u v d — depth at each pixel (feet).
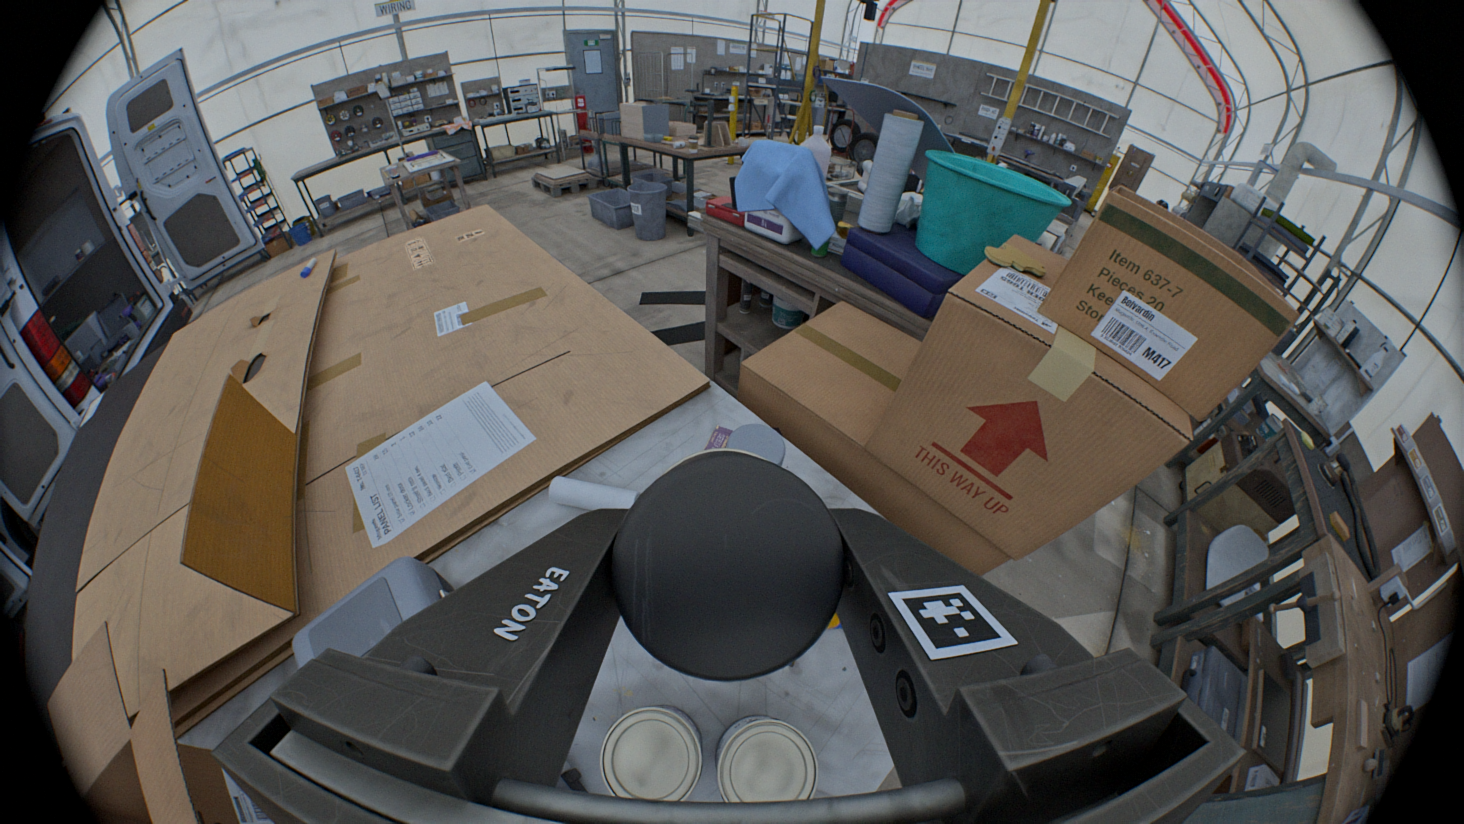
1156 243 0.795
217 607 0.901
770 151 3.165
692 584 0.285
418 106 12.494
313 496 1.515
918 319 2.942
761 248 3.821
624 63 18.128
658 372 2.304
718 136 9.490
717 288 4.848
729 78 22.821
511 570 0.254
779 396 2.333
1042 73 21.942
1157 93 16.195
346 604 0.988
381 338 2.429
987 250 1.497
